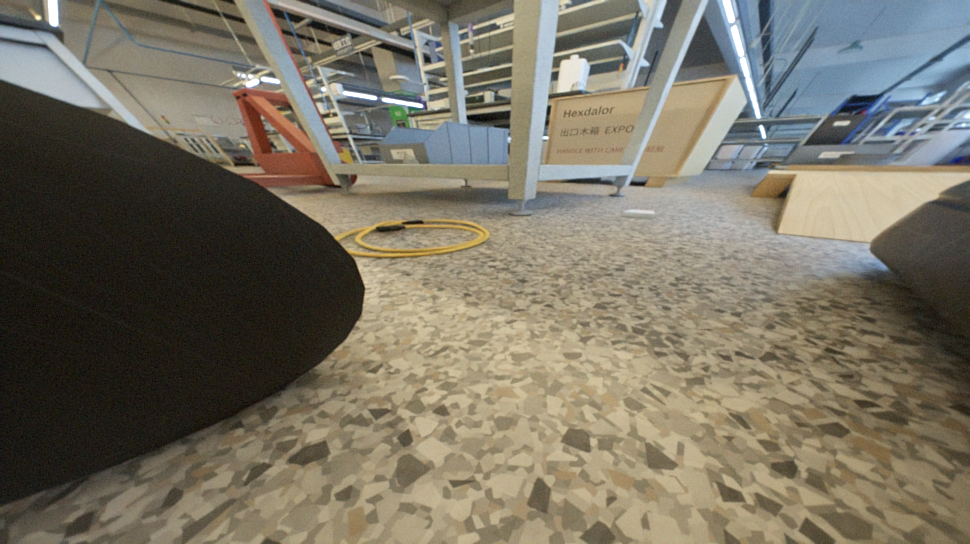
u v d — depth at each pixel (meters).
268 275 0.081
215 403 0.094
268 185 0.832
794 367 0.141
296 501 0.084
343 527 0.078
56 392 0.063
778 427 0.108
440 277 0.250
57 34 0.952
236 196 0.069
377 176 2.193
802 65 7.600
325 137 0.748
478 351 0.151
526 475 0.091
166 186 0.058
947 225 0.190
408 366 0.140
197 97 7.083
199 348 0.079
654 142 1.156
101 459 0.079
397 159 0.786
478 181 1.631
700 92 0.976
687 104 1.017
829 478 0.091
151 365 0.074
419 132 0.845
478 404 0.118
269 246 0.076
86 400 0.068
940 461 0.096
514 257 0.304
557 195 0.916
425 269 0.269
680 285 0.236
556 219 0.516
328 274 0.097
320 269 0.093
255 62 7.414
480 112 2.177
